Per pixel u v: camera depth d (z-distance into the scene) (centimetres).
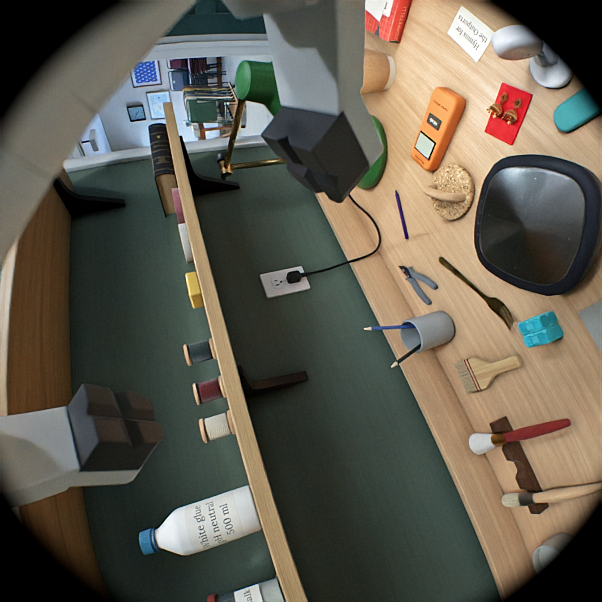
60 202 70.1
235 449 57.5
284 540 34.7
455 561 52.9
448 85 49.1
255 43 156.4
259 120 460.1
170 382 61.4
